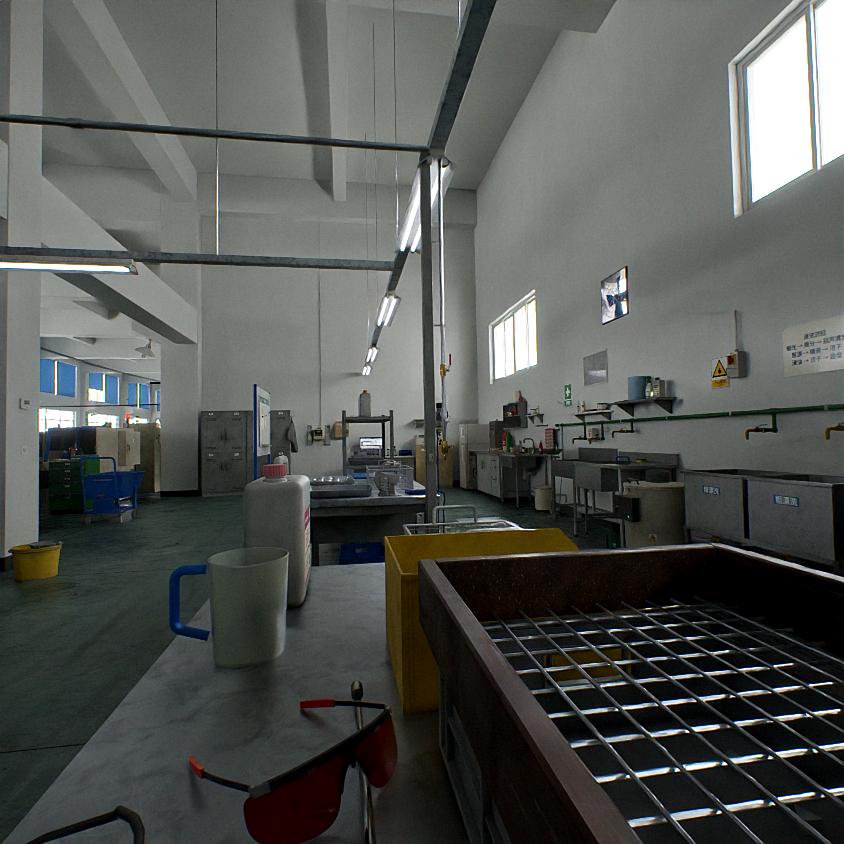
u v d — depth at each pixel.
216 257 3.995
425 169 2.481
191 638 0.744
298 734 0.496
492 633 0.461
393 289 4.828
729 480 3.335
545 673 0.347
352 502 2.456
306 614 0.837
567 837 0.158
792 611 0.425
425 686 0.535
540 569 0.481
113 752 0.473
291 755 0.463
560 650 0.384
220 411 10.278
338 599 0.912
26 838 0.371
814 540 2.737
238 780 0.431
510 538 0.770
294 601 0.863
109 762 0.458
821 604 0.399
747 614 0.473
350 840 0.364
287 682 0.603
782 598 0.434
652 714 0.483
